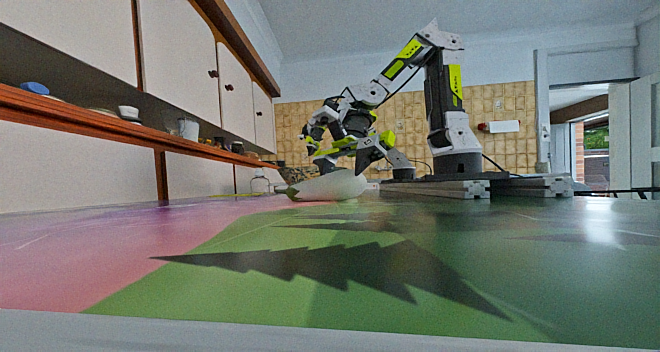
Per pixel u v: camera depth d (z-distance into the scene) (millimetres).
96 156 512
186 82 941
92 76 636
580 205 192
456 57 404
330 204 284
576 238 88
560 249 75
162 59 816
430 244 86
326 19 1646
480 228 112
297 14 1589
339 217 166
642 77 1725
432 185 401
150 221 177
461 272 59
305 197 343
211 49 1145
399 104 2042
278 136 2227
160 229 139
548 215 145
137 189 610
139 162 620
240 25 1344
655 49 1648
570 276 54
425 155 2026
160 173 709
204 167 915
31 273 68
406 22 1702
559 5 1583
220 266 69
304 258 74
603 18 1723
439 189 387
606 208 169
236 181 1188
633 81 1746
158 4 811
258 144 1739
